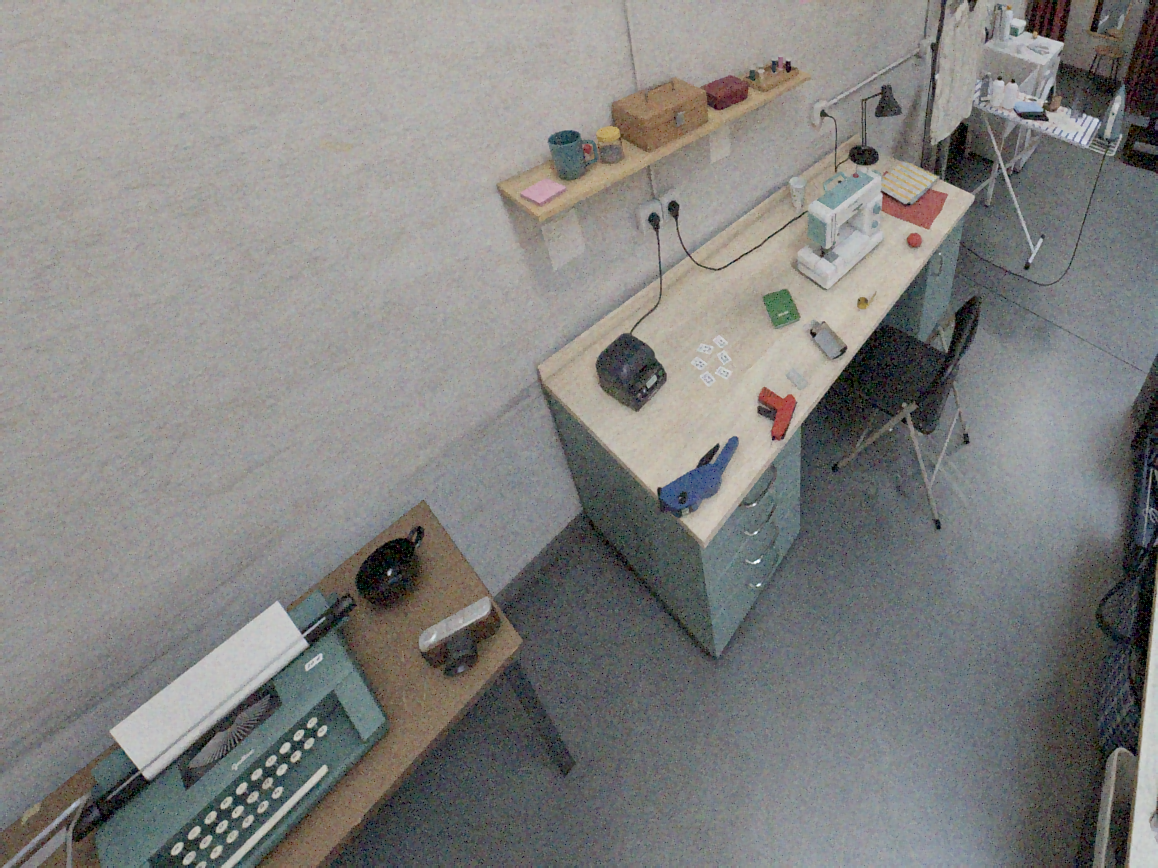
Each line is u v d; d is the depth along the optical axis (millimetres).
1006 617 1950
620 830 1469
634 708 1664
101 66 822
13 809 977
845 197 2047
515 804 1487
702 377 1708
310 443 1204
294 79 1008
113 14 817
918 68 3491
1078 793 1612
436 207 1282
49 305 846
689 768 1574
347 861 1384
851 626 1883
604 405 1600
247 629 1025
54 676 971
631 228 1819
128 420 956
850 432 2462
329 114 1066
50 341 857
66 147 817
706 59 1883
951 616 1936
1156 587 1381
